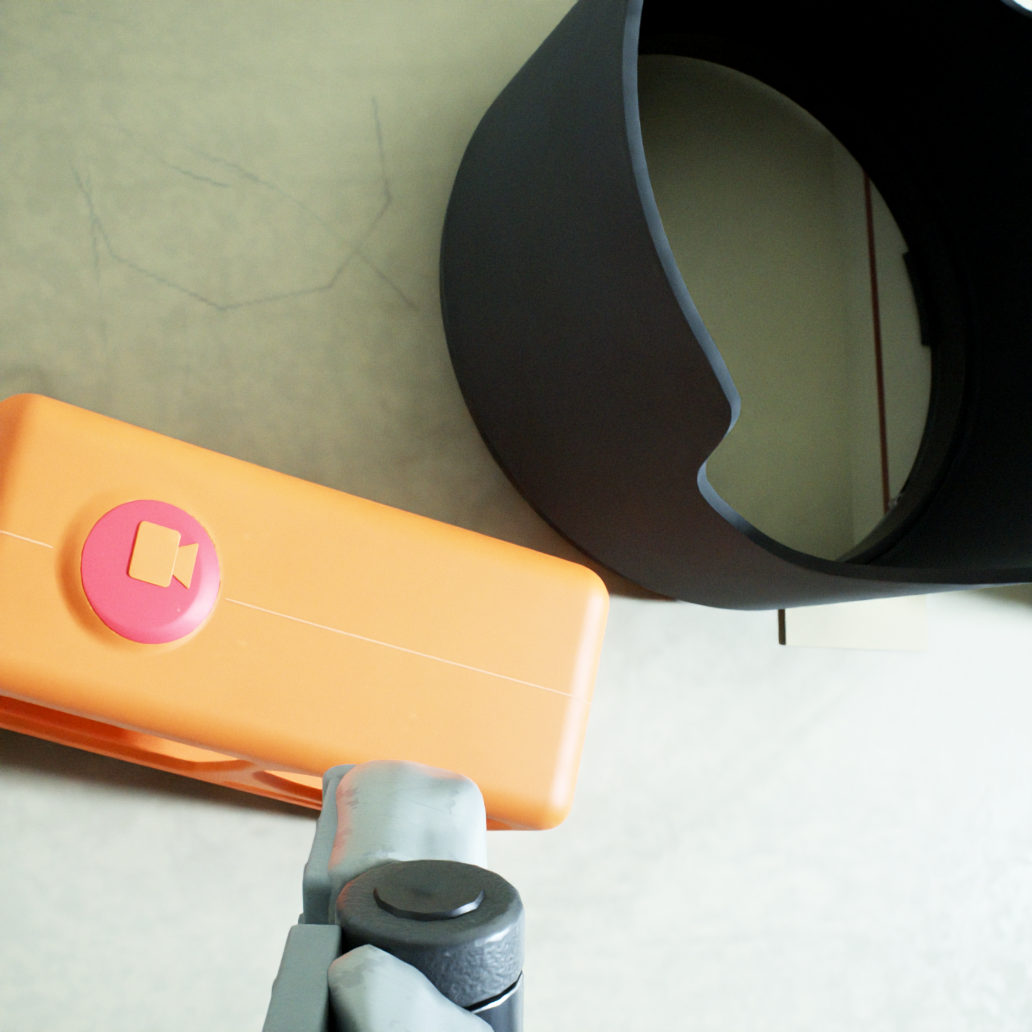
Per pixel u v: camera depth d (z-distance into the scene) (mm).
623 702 246
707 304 265
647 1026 239
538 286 208
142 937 211
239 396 230
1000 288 269
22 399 171
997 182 265
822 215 278
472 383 235
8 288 219
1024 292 264
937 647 273
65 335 221
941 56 257
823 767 259
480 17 257
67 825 210
